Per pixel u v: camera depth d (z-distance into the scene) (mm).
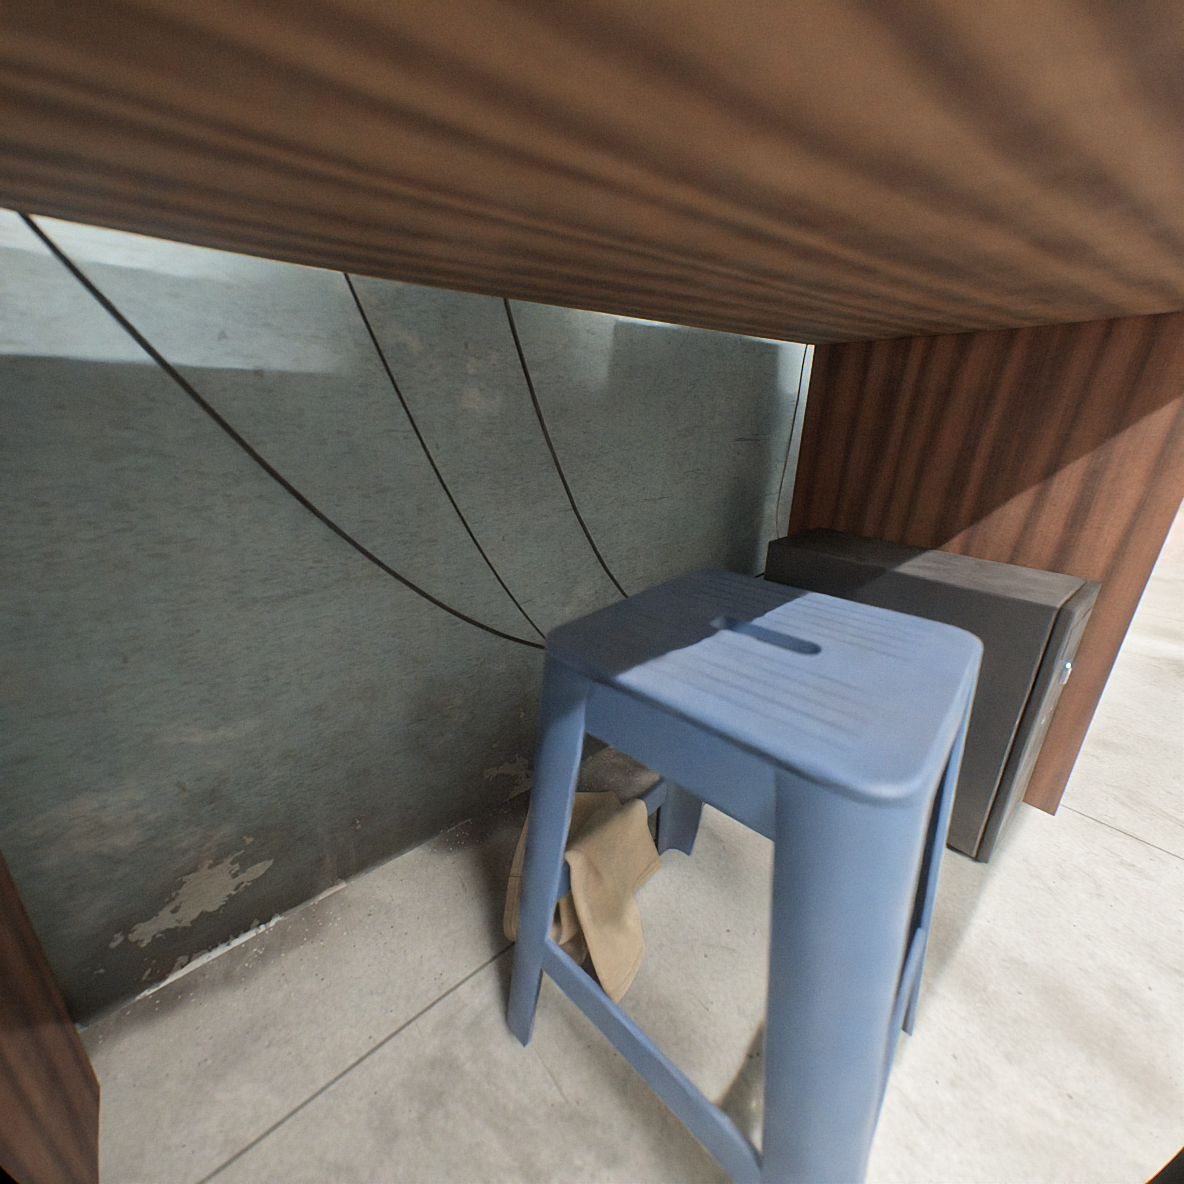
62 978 522
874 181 265
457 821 794
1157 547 698
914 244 367
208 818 565
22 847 476
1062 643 626
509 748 824
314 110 210
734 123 212
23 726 454
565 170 255
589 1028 544
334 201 303
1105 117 212
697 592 510
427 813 753
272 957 610
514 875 712
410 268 453
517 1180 444
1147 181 272
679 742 328
